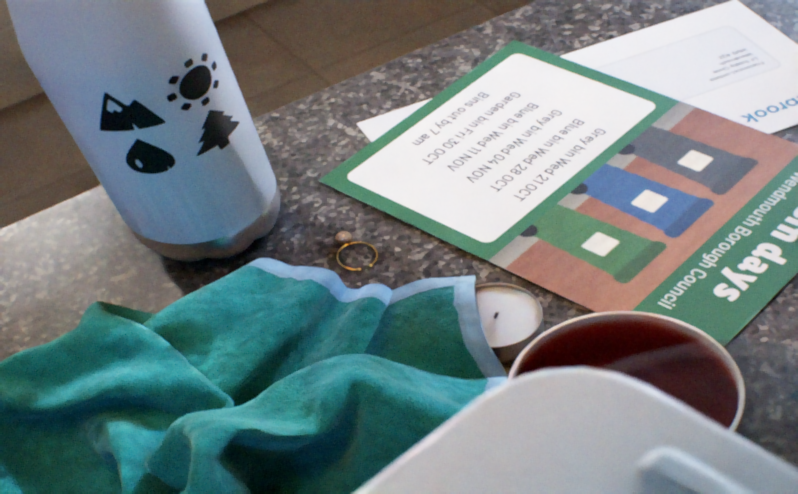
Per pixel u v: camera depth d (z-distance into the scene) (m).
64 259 0.553
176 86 0.435
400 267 0.526
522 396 0.196
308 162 0.580
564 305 0.502
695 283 0.500
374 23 2.059
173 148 0.459
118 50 0.411
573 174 0.552
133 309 0.511
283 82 1.974
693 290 0.497
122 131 0.446
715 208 0.528
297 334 0.482
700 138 0.560
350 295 0.503
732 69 0.592
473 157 0.567
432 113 0.592
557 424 0.192
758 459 0.183
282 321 0.479
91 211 0.573
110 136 0.450
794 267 0.500
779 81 0.582
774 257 0.505
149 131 0.447
